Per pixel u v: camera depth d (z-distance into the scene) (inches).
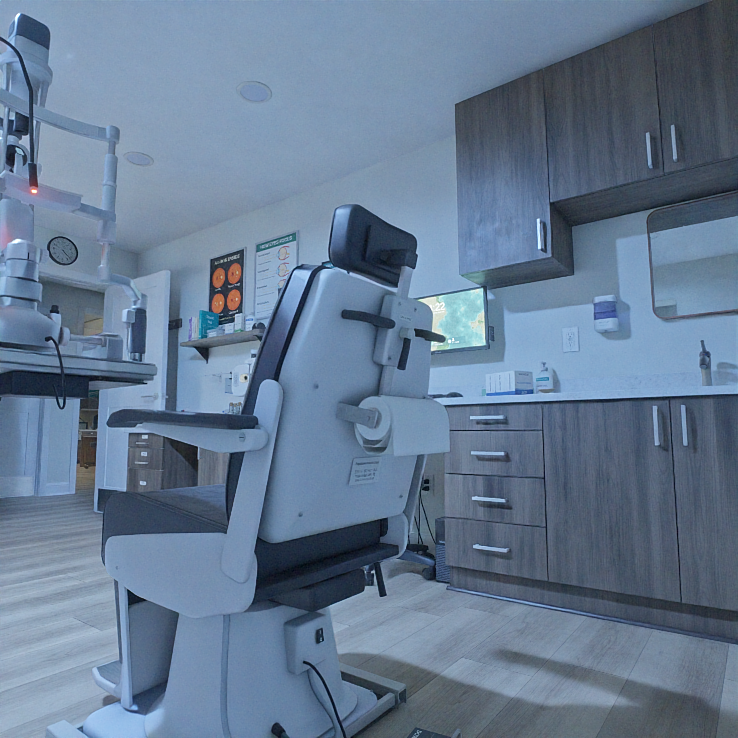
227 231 169.60
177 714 44.10
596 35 90.44
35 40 42.07
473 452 89.73
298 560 42.79
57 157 130.28
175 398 178.87
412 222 126.47
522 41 91.99
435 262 121.64
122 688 48.53
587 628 74.29
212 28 88.73
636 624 75.06
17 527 153.79
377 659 64.64
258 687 42.00
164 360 167.81
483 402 90.02
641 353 94.08
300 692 44.51
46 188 38.38
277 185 146.41
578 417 81.20
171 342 183.21
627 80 86.22
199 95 106.69
